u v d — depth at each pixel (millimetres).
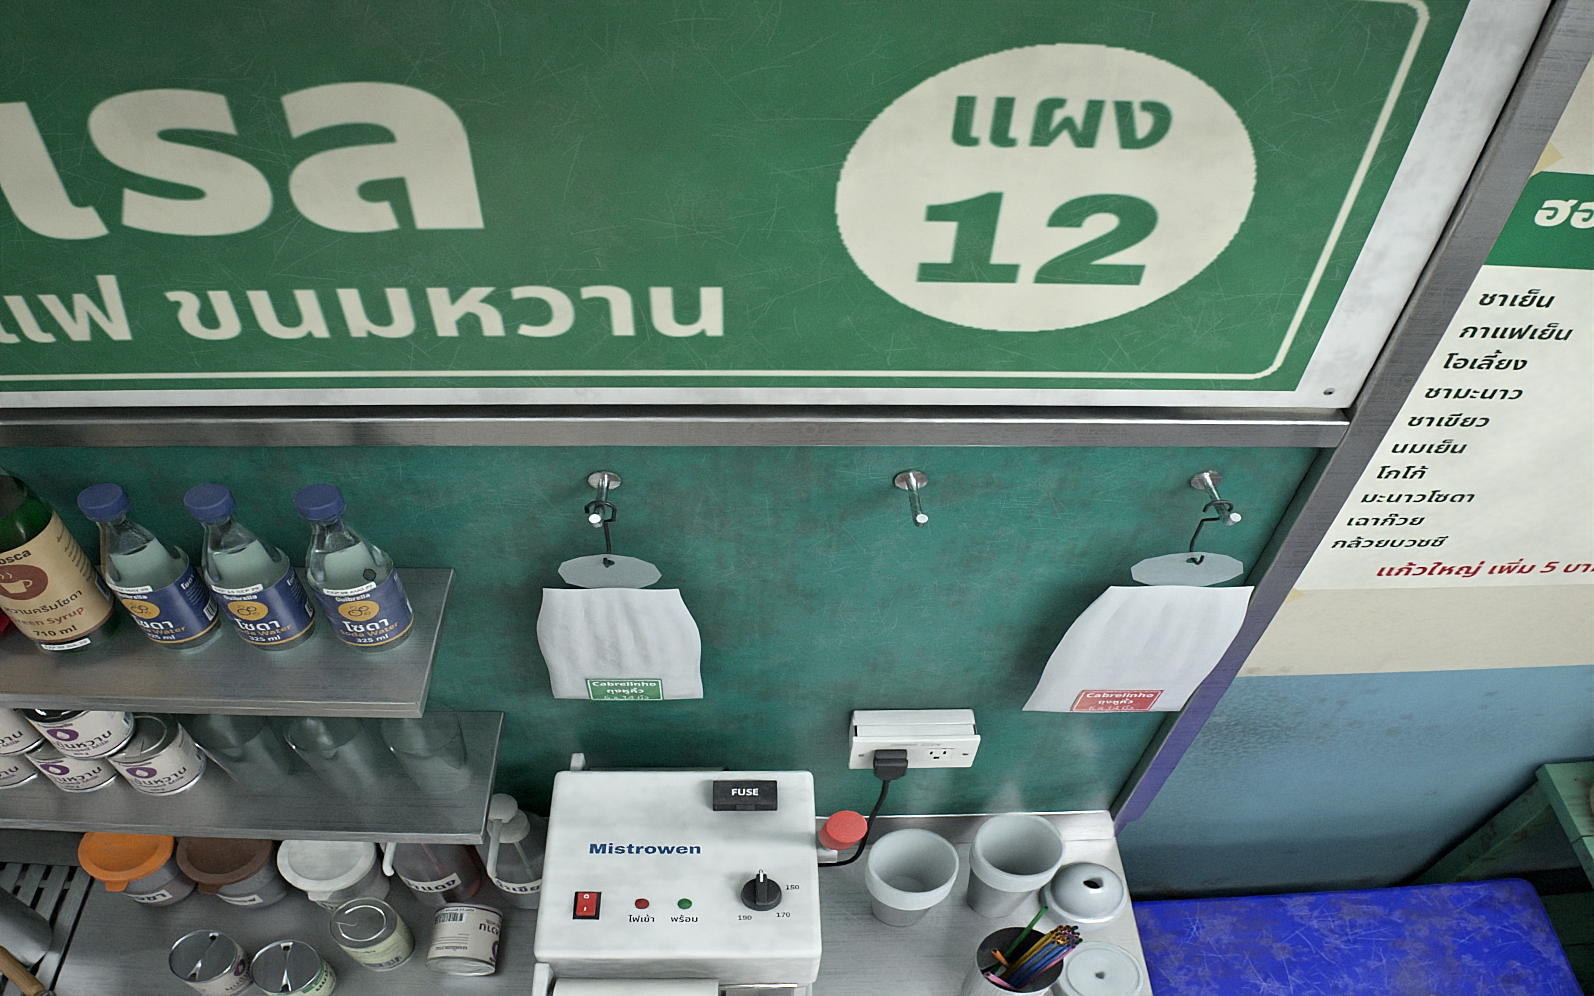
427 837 1077
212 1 586
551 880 1030
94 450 877
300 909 1395
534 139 665
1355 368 823
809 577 1024
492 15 602
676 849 1059
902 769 1183
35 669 899
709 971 1011
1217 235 728
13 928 1255
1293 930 1550
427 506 938
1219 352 808
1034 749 1293
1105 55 628
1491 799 1781
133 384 809
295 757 1146
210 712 885
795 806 1099
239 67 619
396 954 1318
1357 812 1790
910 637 1104
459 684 1158
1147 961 1516
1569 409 1057
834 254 736
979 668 1151
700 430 848
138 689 888
